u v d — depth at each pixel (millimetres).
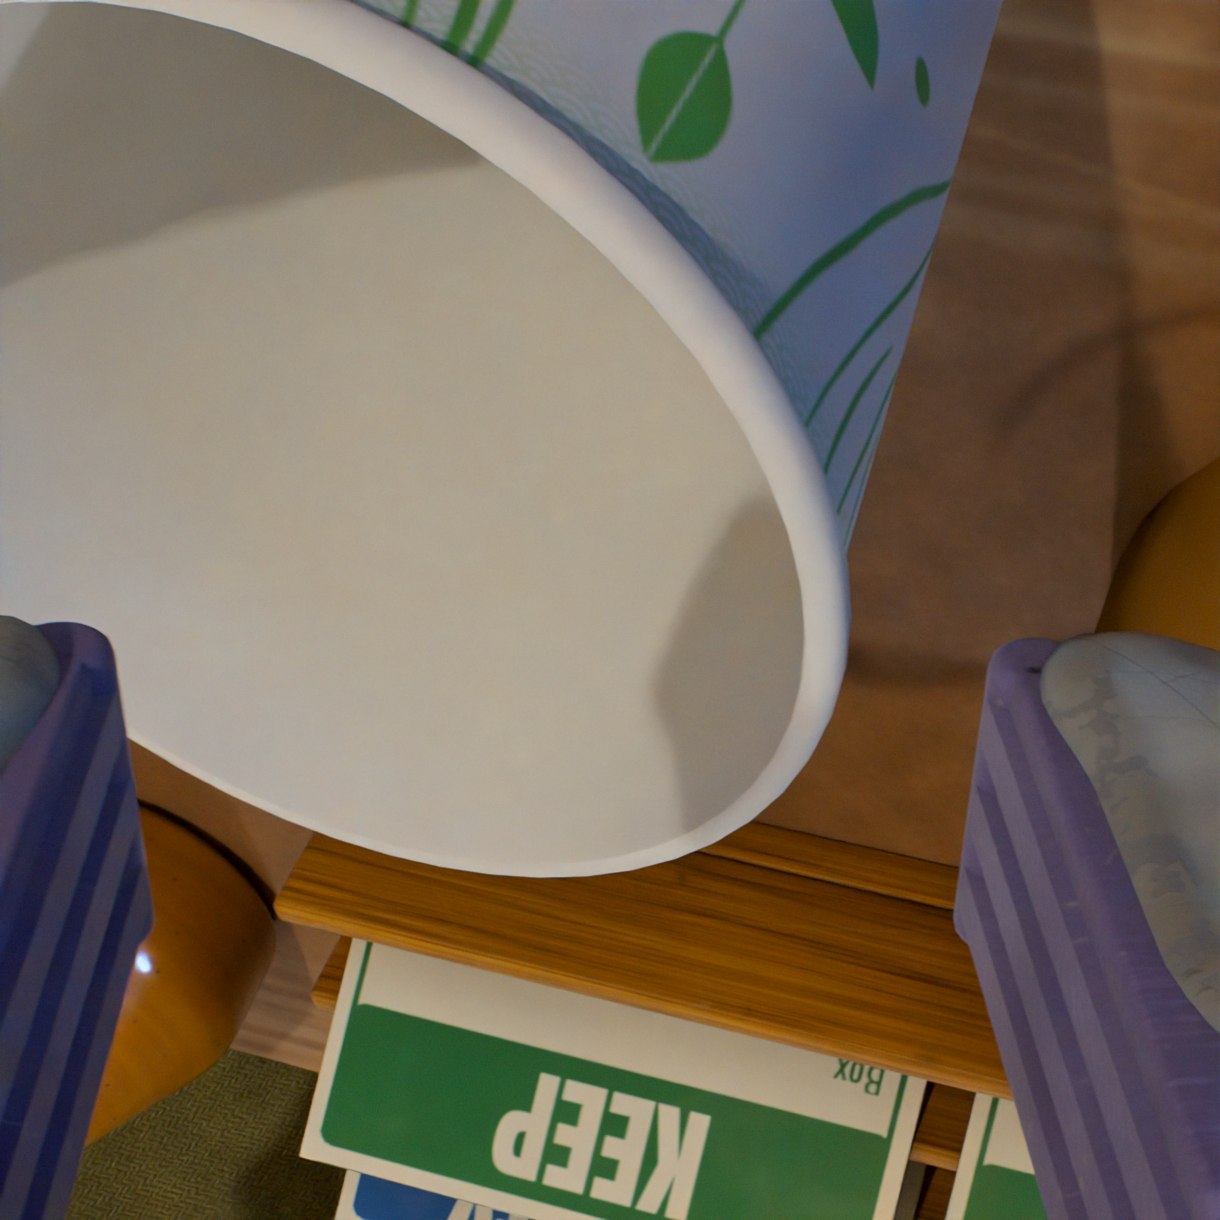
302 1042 468
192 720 184
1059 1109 84
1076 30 225
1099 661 92
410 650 193
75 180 175
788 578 178
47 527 179
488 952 340
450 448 202
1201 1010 76
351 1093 363
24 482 177
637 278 126
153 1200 557
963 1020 329
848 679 318
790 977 335
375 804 186
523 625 194
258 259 194
